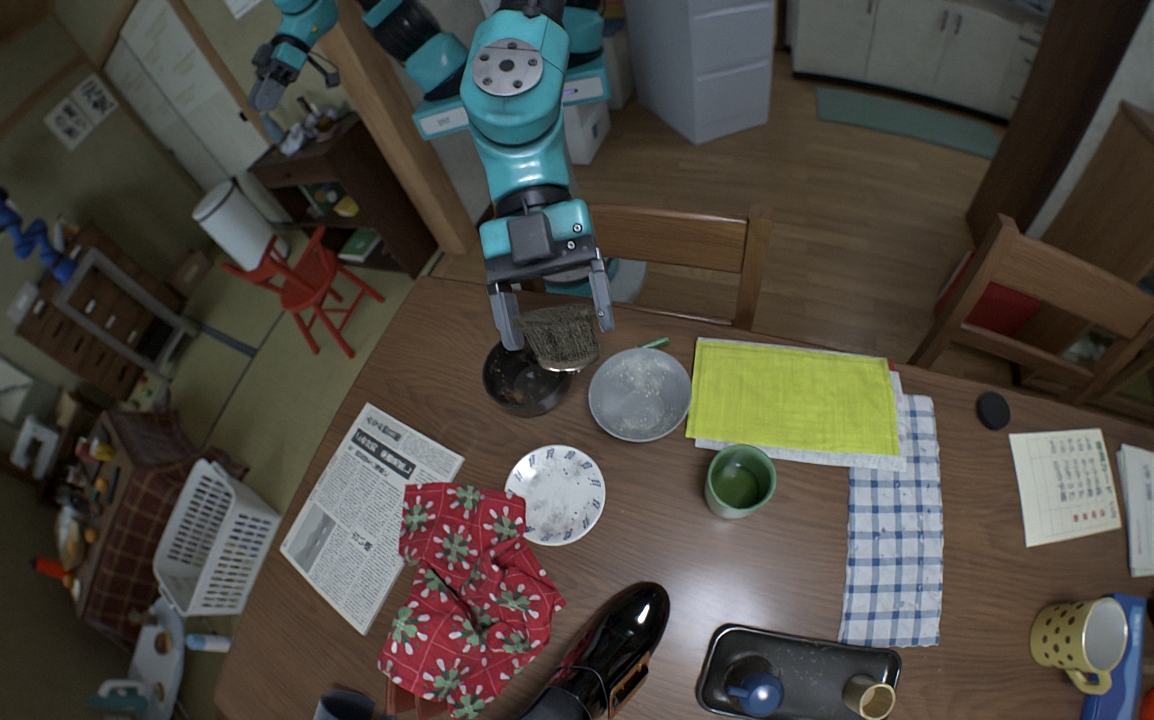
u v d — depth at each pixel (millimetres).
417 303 696
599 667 298
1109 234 498
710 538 409
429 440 541
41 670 543
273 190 1555
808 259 1395
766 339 516
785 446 426
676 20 1435
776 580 368
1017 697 201
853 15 1571
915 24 1418
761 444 435
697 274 1468
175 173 2285
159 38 1150
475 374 589
